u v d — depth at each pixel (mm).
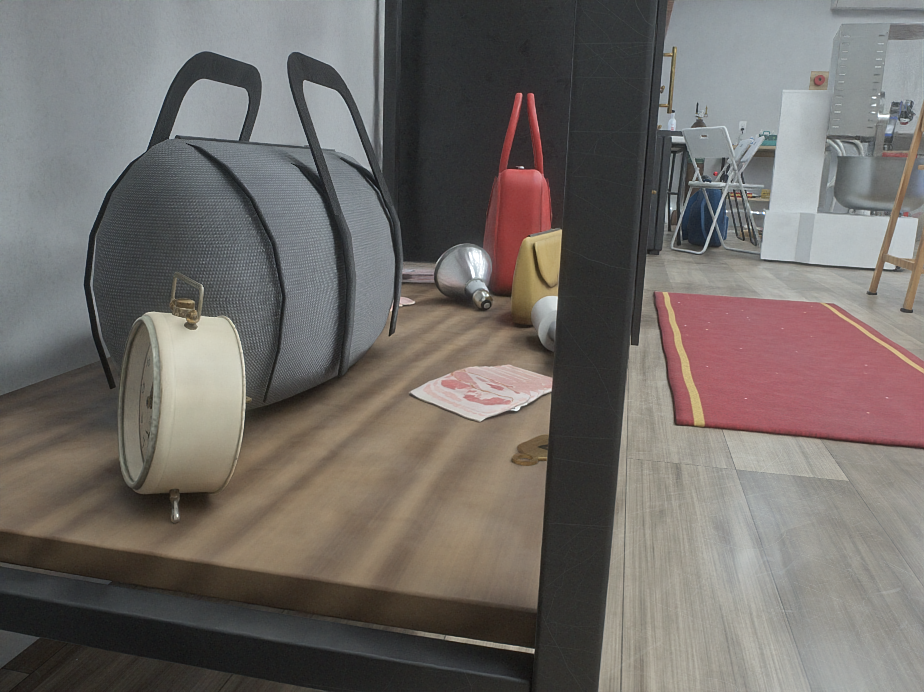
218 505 484
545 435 625
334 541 443
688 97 8095
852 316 2824
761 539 1065
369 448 591
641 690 742
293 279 603
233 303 565
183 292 558
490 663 374
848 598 918
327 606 405
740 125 8041
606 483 330
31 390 704
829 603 906
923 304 3249
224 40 1070
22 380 754
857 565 999
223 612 408
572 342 321
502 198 1293
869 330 2564
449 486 526
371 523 467
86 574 435
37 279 763
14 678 723
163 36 932
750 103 7981
